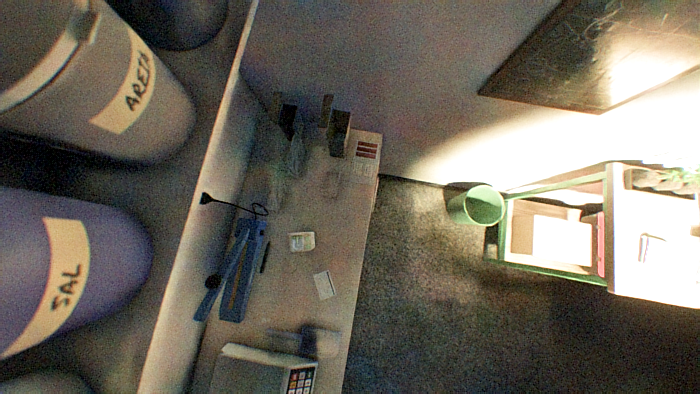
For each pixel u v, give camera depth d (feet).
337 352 2.794
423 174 5.293
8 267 0.616
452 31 1.745
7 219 0.648
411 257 5.725
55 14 0.641
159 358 2.232
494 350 5.375
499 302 5.554
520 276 5.658
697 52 1.508
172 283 1.135
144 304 1.093
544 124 2.657
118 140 0.932
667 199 2.992
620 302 5.562
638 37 1.489
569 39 1.589
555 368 5.313
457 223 5.871
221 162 2.687
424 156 4.241
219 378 2.431
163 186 1.190
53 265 0.716
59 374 1.009
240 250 2.610
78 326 0.901
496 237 5.815
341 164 3.225
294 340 2.842
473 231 5.839
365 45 2.021
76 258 0.784
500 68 1.973
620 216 2.952
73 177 1.196
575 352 5.372
